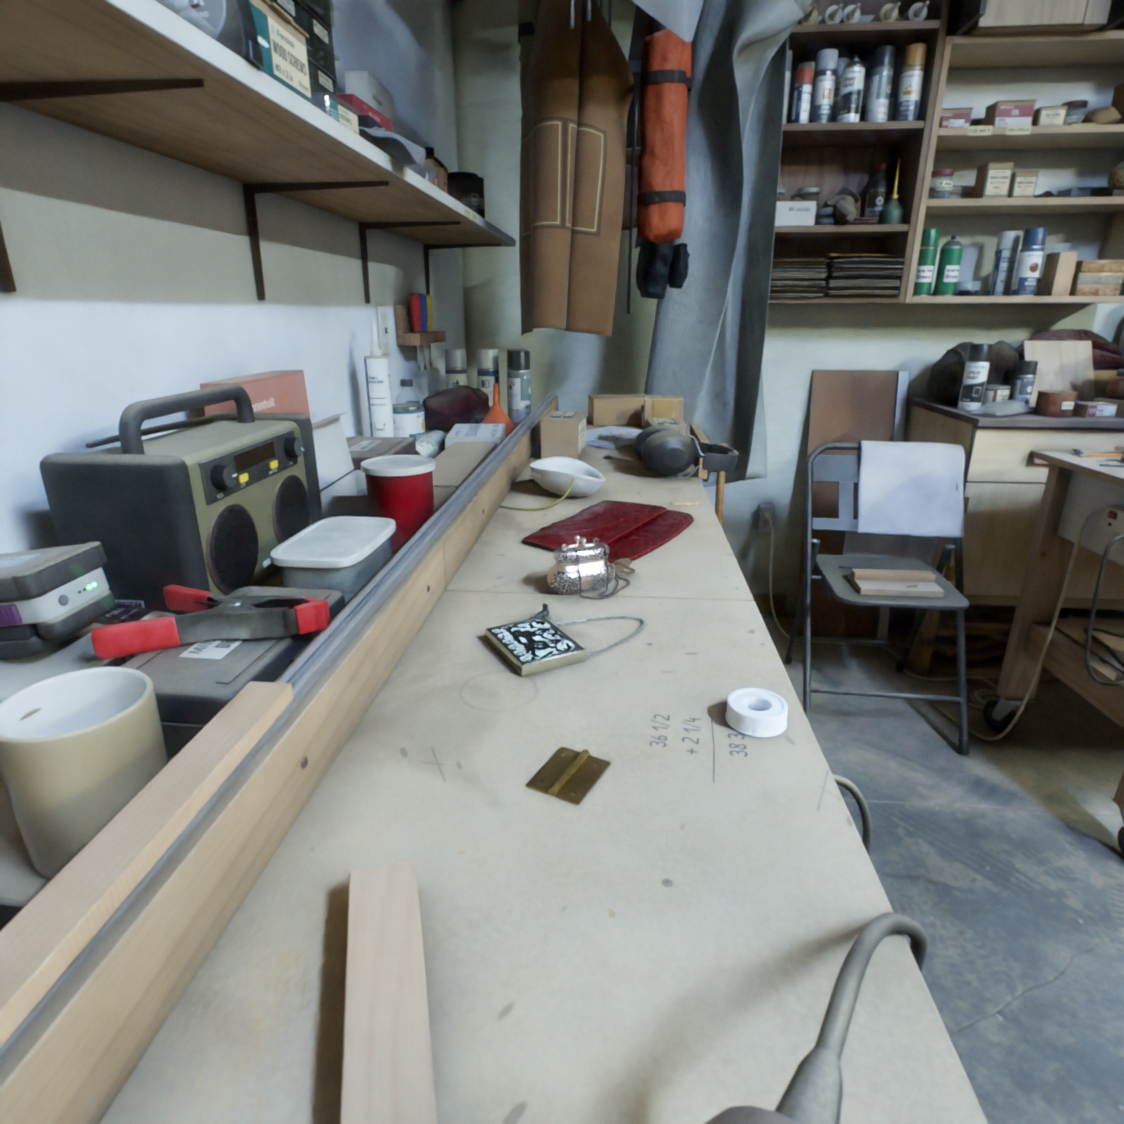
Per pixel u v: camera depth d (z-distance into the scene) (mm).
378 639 582
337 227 1441
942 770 1910
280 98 673
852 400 2566
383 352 1721
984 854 1614
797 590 2855
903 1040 307
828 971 339
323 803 455
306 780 453
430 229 1688
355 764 495
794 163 2350
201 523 675
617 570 854
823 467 2160
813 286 2235
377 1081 272
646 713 557
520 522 1064
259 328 1145
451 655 652
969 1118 277
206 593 590
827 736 2063
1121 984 1302
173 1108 281
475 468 1209
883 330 2503
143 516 636
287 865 404
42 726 415
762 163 2020
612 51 1387
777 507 2749
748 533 2794
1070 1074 1148
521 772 486
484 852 414
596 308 1523
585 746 515
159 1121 276
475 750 510
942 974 1321
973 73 2225
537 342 2620
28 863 406
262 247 1147
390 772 486
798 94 2099
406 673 619
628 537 956
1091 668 1693
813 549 2140
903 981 334
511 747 514
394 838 425
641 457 1406
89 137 774
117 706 436
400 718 551
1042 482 2099
